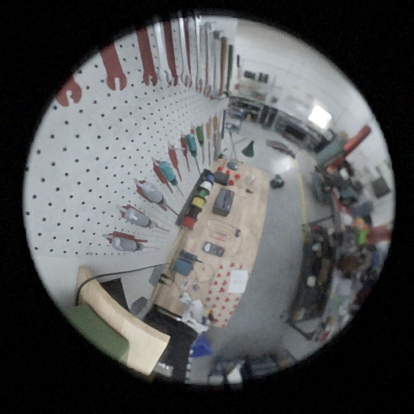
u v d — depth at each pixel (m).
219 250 0.743
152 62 0.062
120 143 0.125
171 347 0.202
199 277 0.675
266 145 2.879
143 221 0.208
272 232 1.696
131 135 0.139
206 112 0.374
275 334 0.683
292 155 2.655
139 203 0.239
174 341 0.262
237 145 2.739
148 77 0.084
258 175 1.117
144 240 0.303
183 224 0.629
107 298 0.073
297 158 2.783
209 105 0.362
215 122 0.443
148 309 0.479
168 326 0.381
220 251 0.740
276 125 3.044
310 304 0.725
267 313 0.991
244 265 0.719
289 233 1.676
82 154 0.067
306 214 1.856
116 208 0.167
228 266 0.718
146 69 0.067
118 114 0.091
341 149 0.835
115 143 0.116
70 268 0.058
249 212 0.920
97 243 0.123
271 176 2.278
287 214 1.855
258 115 3.427
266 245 1.595
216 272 0.696
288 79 1.393
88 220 0.102
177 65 0.104
